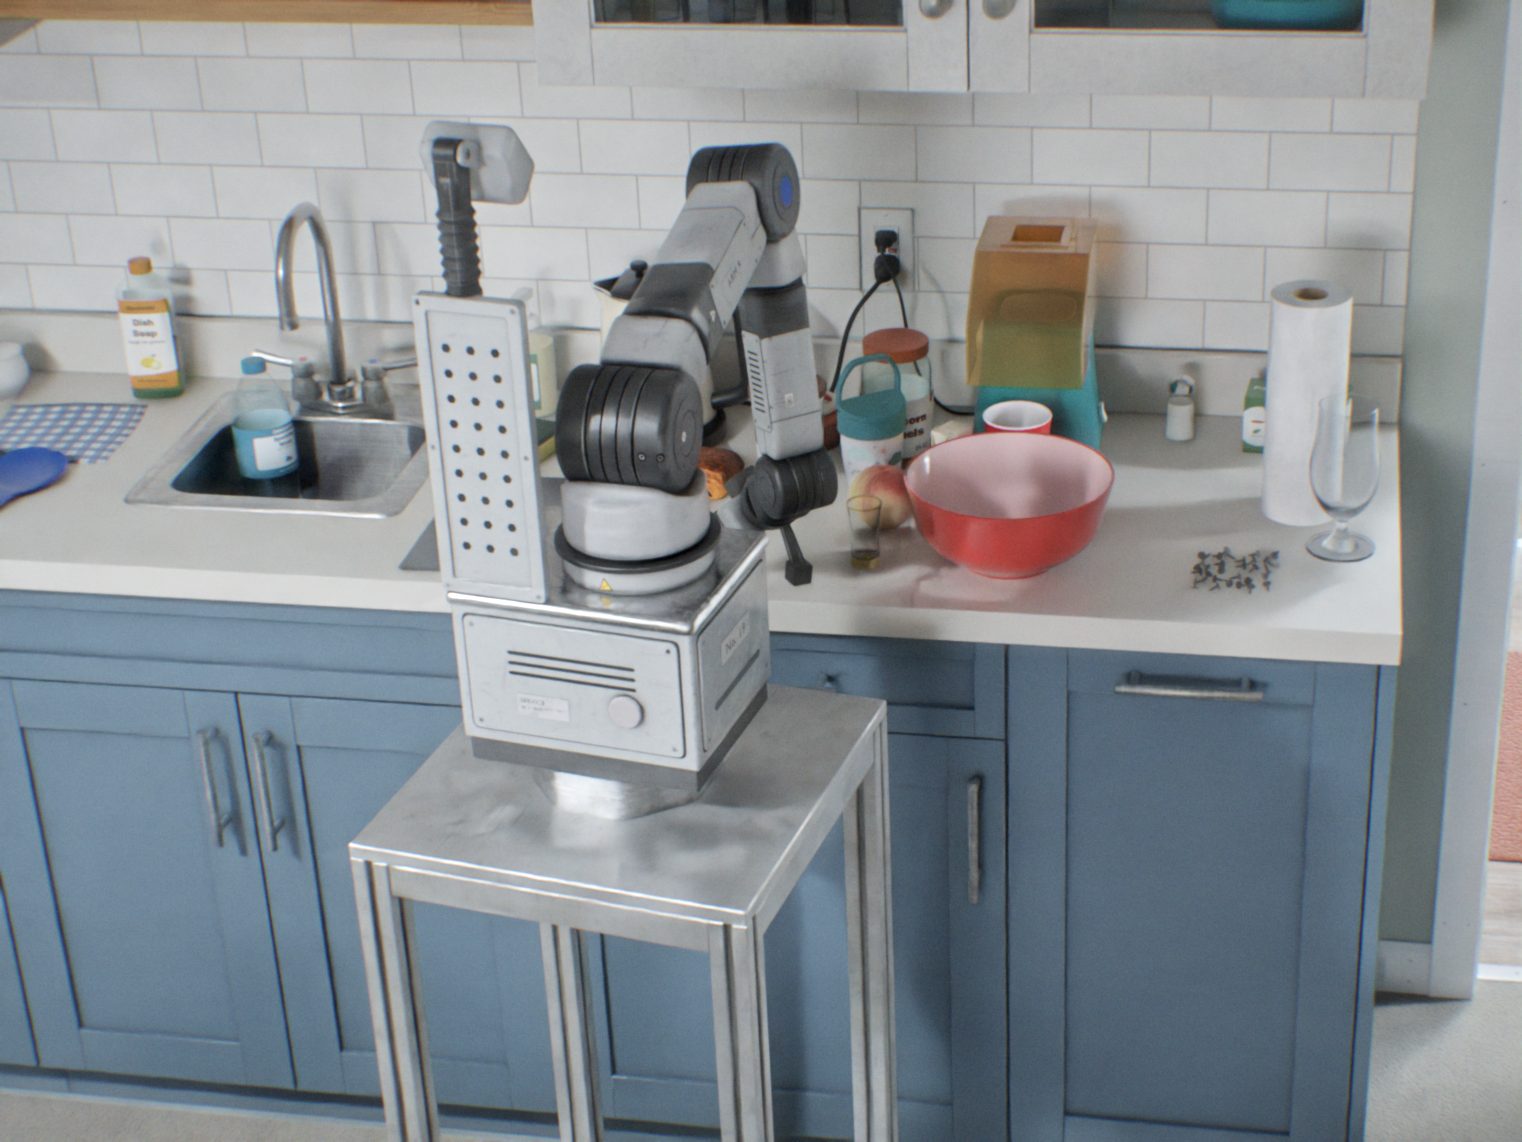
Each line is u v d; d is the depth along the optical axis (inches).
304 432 145.57
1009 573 123.41
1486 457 139.53
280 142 144.79
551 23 125.81
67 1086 151.20
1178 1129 134.74
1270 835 126.36
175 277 149.74
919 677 126.09
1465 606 143.58
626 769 102.91
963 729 126.56
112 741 136.79
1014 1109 136.11
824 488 114.75
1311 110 133.35
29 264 151.13
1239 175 135.55
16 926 143.20
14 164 148.45
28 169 148.42
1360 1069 131.01
